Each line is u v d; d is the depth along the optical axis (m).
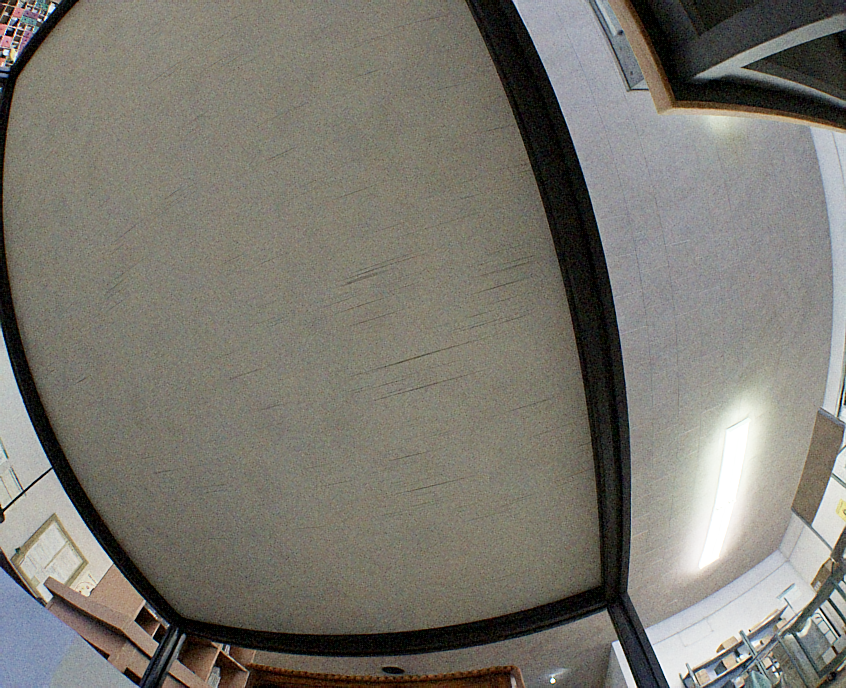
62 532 2.351
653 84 0.345
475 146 0.417
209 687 0.877
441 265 0.454
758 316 2.747
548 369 0.490
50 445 0.500
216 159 0.409
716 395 2.944
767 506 3.477
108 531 0.595
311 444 0.515
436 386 0.493
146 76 0.355
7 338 0.415
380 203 0.434
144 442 0.521
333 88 0.392
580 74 2.241
